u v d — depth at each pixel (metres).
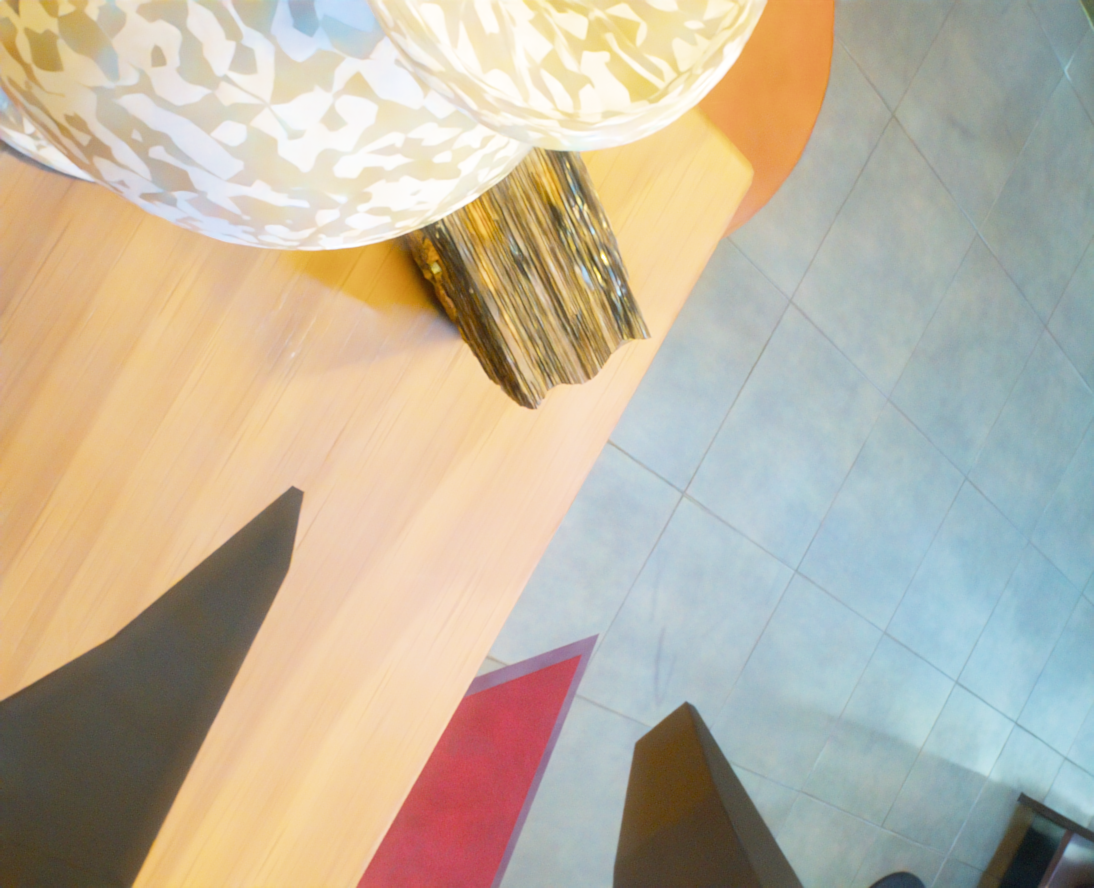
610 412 0.275
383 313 0.229
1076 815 2.799
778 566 1.784
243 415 0.217
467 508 0.256
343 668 0.247
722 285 1.539
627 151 0.257
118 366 0.200
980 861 2.529
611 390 0.273
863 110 1.619
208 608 0.092
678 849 0.123
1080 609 2.498
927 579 2.069
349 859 0.262
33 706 0.072
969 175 1.816
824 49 0.907
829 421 1.764
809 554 1.826
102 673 0.078
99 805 0.069
